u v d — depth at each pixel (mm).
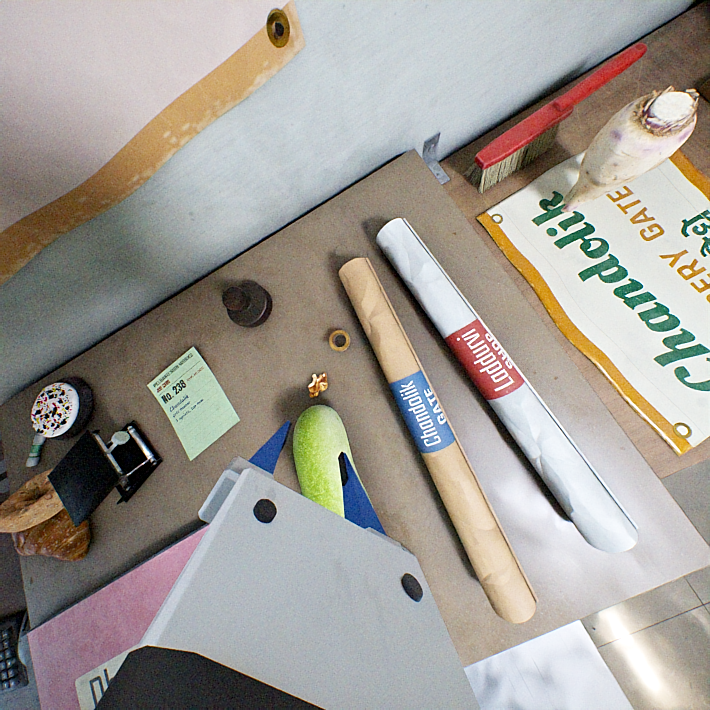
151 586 337
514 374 274
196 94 223
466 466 274
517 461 298
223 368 388
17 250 263
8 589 521
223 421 374
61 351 442
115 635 336
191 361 394
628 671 872
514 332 321
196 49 198
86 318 402
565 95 369
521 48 347
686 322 353
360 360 351
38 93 178
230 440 368
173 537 361
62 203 241
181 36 188
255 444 360
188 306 418
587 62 434
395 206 378
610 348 365
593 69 436
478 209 435
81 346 455
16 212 234
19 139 189
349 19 233
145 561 350
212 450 371
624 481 277
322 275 382
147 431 395
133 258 346
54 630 353
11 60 162
